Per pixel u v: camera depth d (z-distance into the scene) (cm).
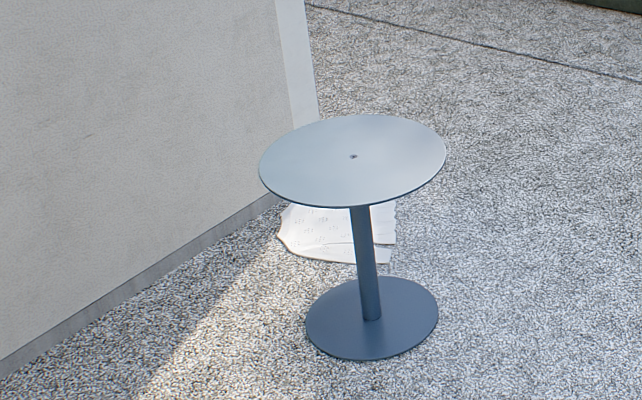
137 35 281.7
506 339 283.3
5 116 253.9
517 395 263.4
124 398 265.9
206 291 306.3
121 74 280.6
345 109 413.2
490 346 280.9
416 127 278.7
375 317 289.7
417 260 318.0
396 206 346.5
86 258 286.9
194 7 296.4
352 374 272.1
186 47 297.8
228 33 310.5
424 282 307.8
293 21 333.6
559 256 318.2
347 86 432.6
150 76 289.3
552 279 307.6
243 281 310.4
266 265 317.6
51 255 276.6
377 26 492.3
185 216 315.2
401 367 274.1
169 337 287.6
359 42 475.1
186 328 290.9
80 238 283.3
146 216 301.7
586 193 351.1
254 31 319.6
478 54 459.4
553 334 284.8
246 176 333.9
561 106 411.0
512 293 301.9
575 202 346.1
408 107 413.4
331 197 247.2
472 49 464.6
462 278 309.1
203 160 315.5
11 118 255.5
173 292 306.3
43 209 270.5
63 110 267.8
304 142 272.5
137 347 284.0
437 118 404.1
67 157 272.7
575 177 360.9
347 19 501.4
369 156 264.9
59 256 278.9
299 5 334.0
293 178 255.7
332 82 436.5
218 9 304.5
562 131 391.9
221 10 305.6
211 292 305.8
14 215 263.5
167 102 297.1
